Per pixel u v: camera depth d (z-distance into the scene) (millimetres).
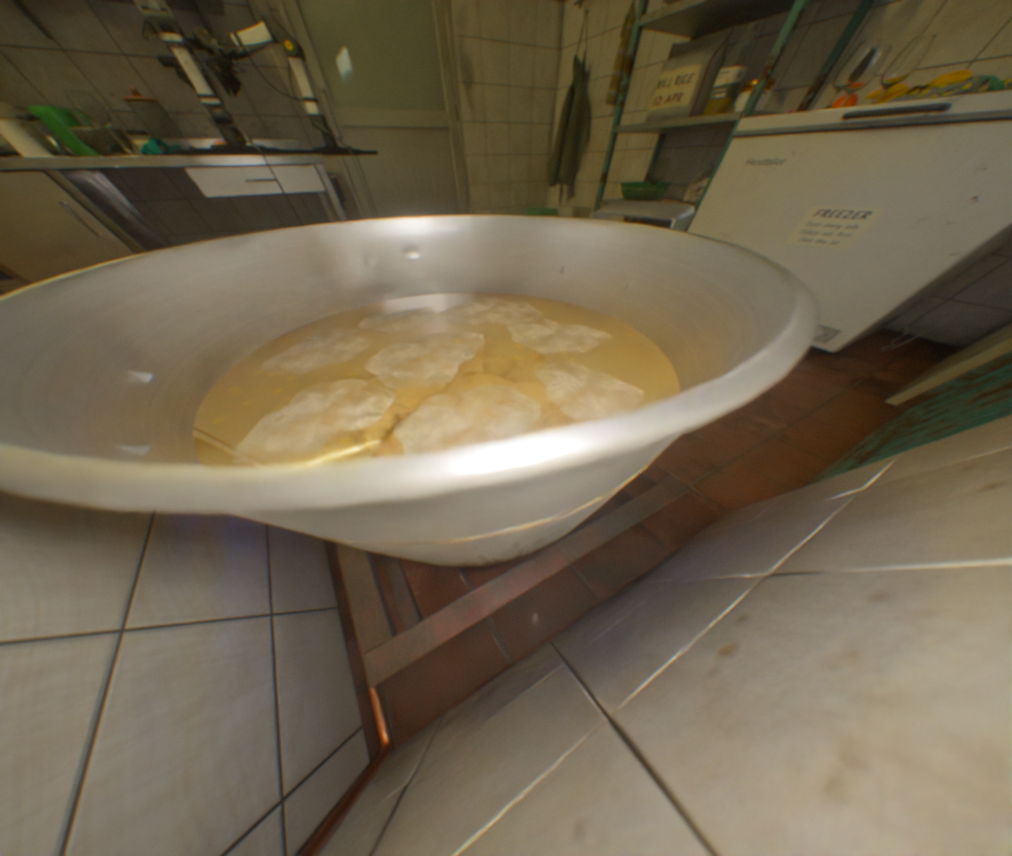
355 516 87
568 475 88
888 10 985
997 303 1095
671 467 771
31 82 1203
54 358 138
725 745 129
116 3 1162
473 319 326
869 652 131
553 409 208
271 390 232
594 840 122
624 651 280
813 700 125
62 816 167
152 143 1190
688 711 160
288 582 455
